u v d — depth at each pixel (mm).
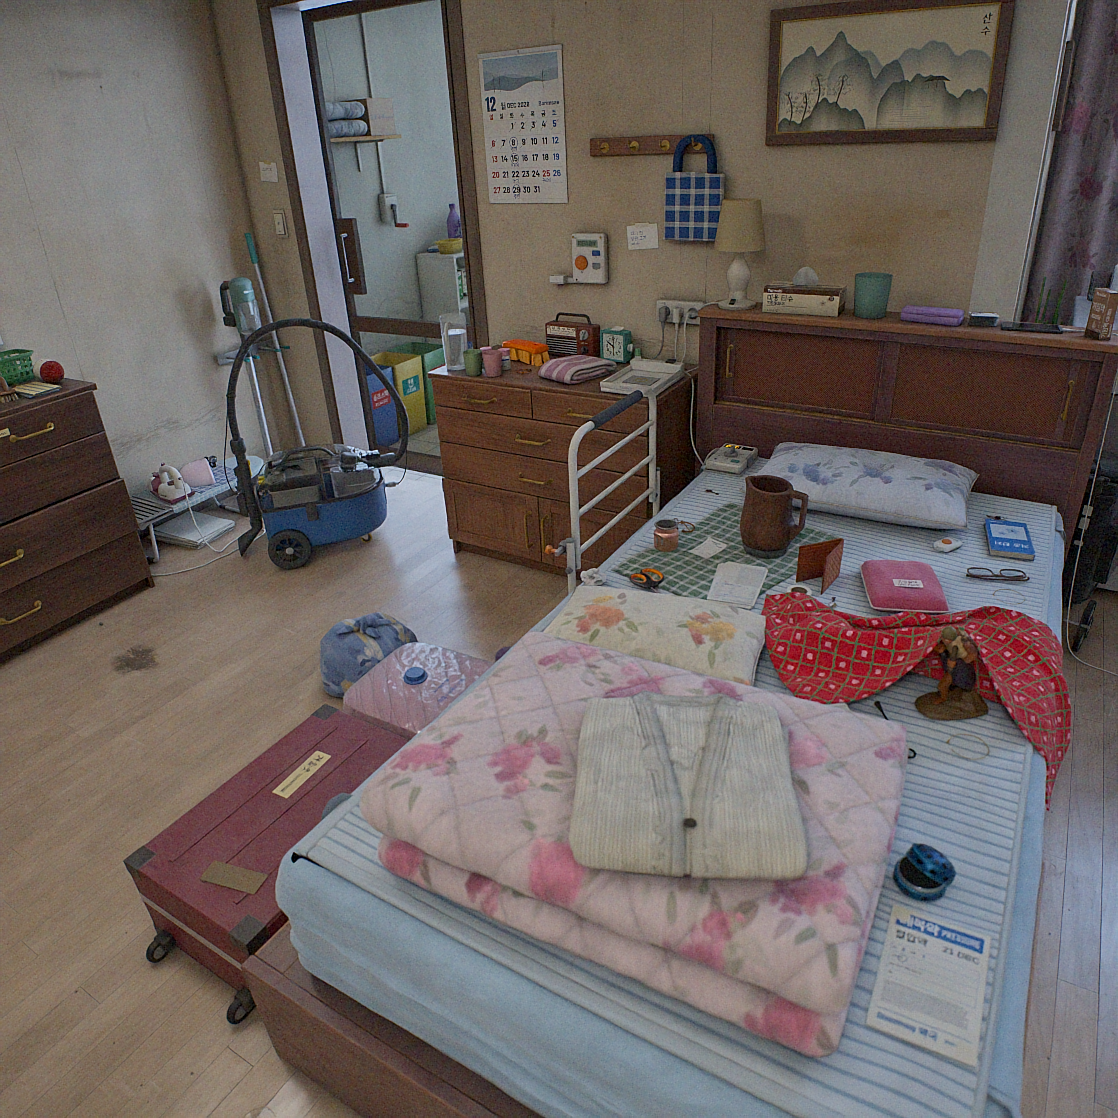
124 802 2063
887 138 2189
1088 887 1681
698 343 2776
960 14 1981
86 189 2974
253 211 3605
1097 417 2028
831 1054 898
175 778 2137
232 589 3048
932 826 1188
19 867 1876
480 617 2787
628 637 1522
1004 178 2103
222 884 1532
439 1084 1144
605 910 928
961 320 2158
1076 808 1880
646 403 2465
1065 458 2112
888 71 2122
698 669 1459
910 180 2224
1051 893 1676
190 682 2526
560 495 2788
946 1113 832
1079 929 1593
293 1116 1358
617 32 2458
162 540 3449
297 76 3251
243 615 2875
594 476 2677
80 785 2125
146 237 3225
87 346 3115
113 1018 1529
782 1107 853
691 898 906
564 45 2561
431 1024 1110
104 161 3007
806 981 827
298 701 2415
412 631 2477
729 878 905
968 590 1772
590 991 985
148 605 2971
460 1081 1151
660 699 1219
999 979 962
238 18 3180
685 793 990
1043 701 1424
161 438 3485
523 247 2968
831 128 2258
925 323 2194
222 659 2632
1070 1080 1332
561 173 2758
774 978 843
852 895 897
